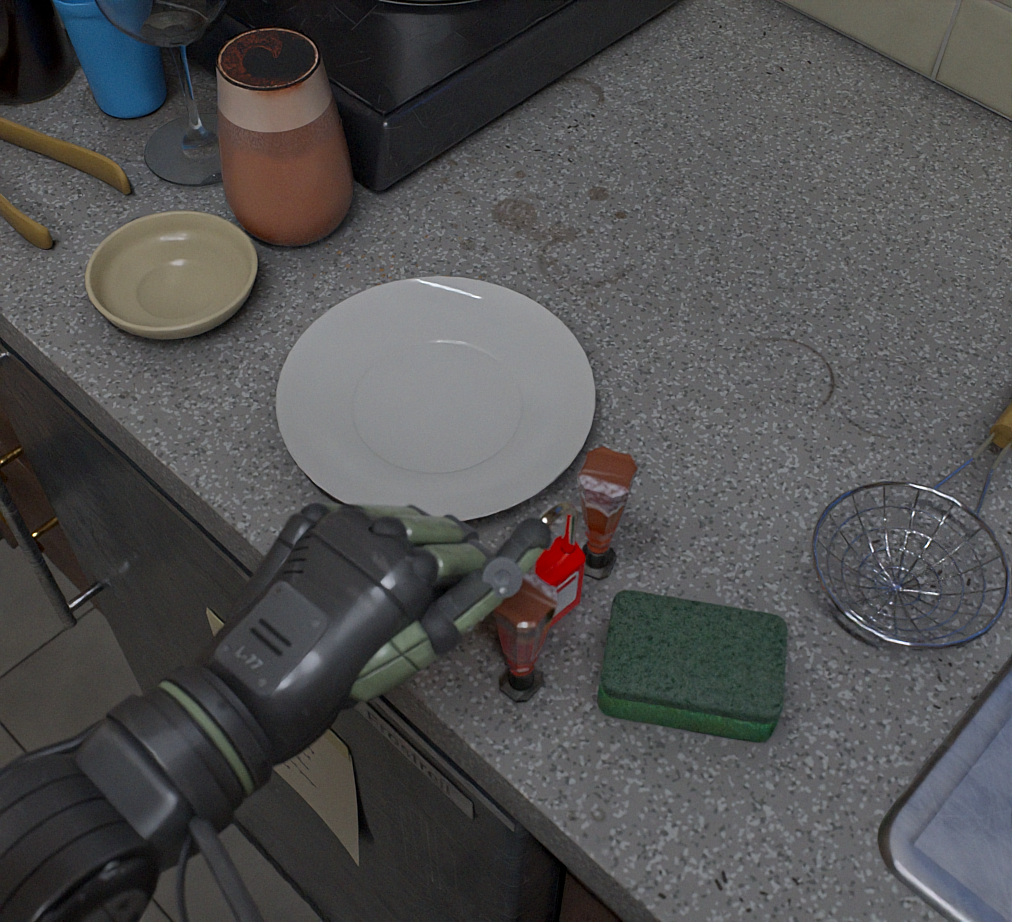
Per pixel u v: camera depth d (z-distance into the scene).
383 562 0.508
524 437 0.711
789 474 0.712
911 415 0.740
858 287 0.804
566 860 0.606
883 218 0.844
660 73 0.935
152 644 1.099
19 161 0.857
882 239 0.832
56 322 0.768
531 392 0.732
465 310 0.764
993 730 0.616
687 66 0.941
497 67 0.848
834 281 0.807
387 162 0.818
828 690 0.630
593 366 0.757
